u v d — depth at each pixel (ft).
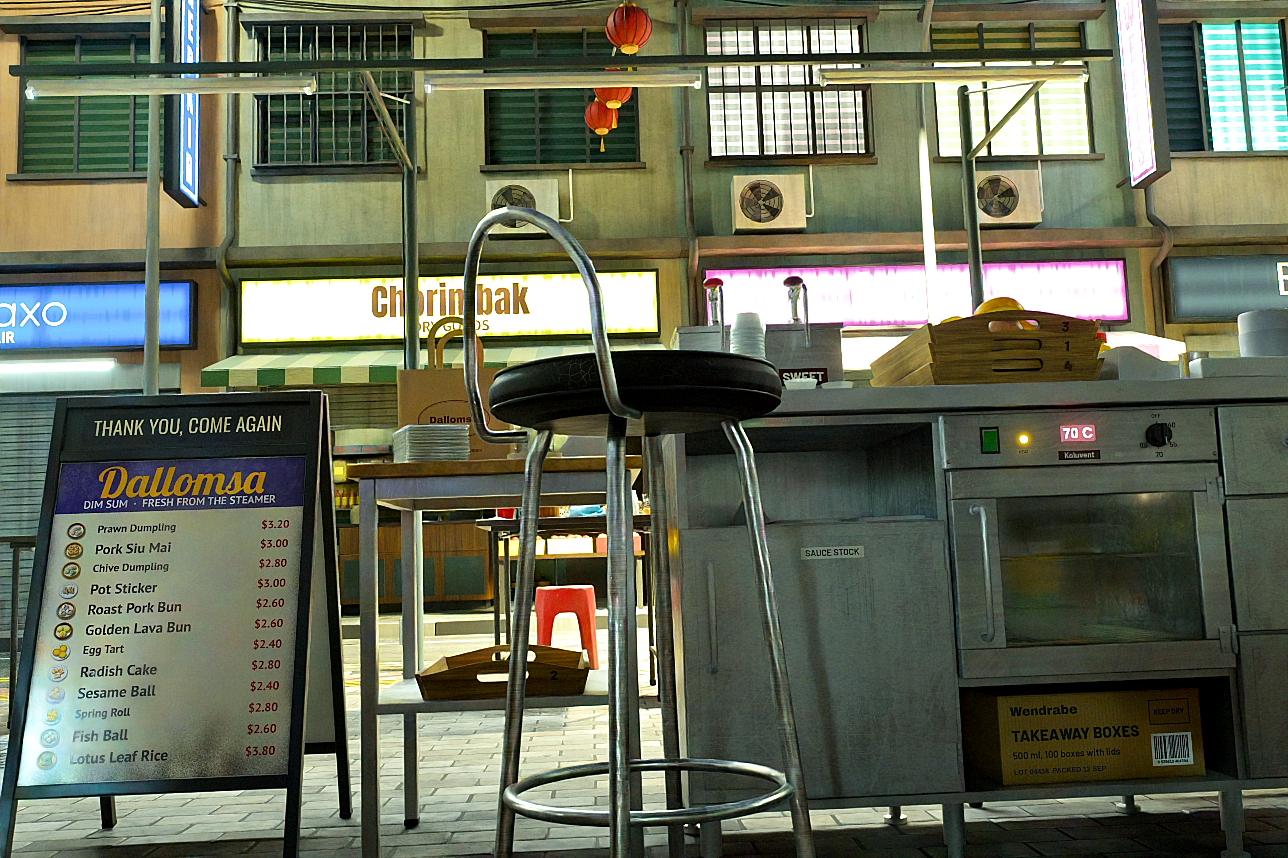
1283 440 6.874
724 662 6.582
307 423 8.271
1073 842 7.396
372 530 7.169
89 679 7.593
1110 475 6.798
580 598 18.263
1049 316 7.039
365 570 7.139
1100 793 6.665
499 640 15.502
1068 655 6.666
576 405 4.359
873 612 6.653
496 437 4.945
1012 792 6.643
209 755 7.454
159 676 7.615
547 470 7.196
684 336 7.915
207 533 7.959
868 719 6.582
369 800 6.984
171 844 8.233
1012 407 6.868
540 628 18.249
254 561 7.903
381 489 7.213
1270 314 7.203
